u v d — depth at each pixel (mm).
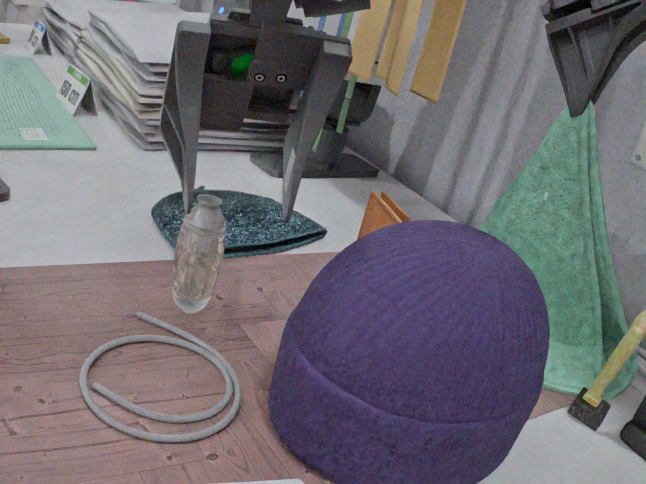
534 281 433
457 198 951
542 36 808
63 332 469
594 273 591
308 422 398
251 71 441
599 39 538
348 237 772
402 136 1041
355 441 384
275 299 596
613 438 527
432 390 372
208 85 449
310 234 743
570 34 545
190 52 402
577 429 528
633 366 608
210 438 414
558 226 595
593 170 567
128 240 629
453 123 950
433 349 371
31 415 384
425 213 919
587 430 530
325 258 699
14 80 1003
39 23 1229
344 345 382
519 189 610
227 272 618
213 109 470
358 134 1132
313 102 438
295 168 447
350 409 378
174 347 492
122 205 695
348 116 901
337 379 382
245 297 586
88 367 436
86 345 463
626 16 504
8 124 818
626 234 727
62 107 928
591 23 536
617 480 474
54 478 345
